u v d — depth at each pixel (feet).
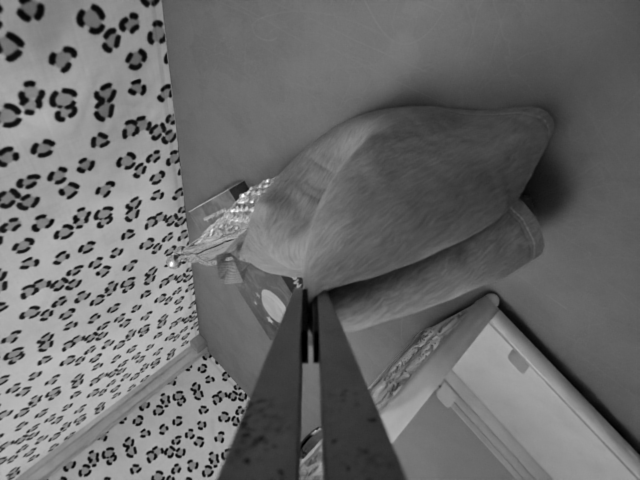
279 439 0.315
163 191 1.933
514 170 0.613
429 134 0.696
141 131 1.621
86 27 1.231
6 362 1.915
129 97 1.486
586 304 0.874
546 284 0.915
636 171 0.687
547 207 0.823
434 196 0.576
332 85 1.036
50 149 1.397
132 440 2.991
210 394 3.247
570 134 0.726
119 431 3.008
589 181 0.745
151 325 2.668
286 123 1.233
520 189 0.618
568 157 0.748
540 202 0.827
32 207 1.490
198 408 3.178
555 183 0.788
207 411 3.177
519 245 0.684
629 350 0.862
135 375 2.968
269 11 1.050
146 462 2.932
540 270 0.907
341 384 0.377
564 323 0.936
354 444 0.311
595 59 0.647
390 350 1.495
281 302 1.734
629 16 0.594
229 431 3.127
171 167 1.869
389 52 0.882
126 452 2.945
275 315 1.851
